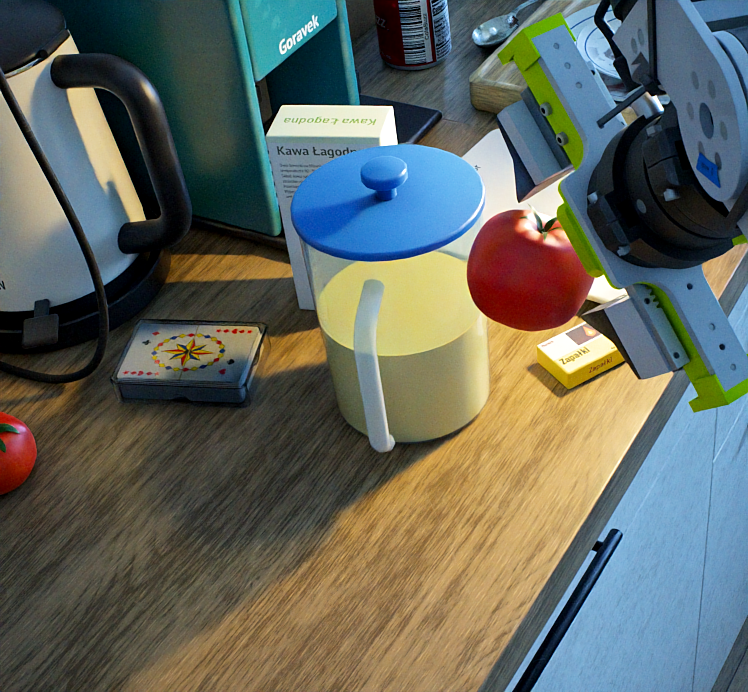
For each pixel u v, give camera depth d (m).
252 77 0.938
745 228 0.430
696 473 1.196
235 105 0.953
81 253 0.952
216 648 0.752
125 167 0.997
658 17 0.450
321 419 0.887
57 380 0.940
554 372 0.888
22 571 0.812
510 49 0.592
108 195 0.958
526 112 0.605
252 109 0.950
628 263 0.569
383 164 0.783
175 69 0.962
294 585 0.781
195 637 0.759
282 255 1.033
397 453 0.855
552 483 0.819
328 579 0.782
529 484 0.821
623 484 0.846
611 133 0.578
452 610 0.754
